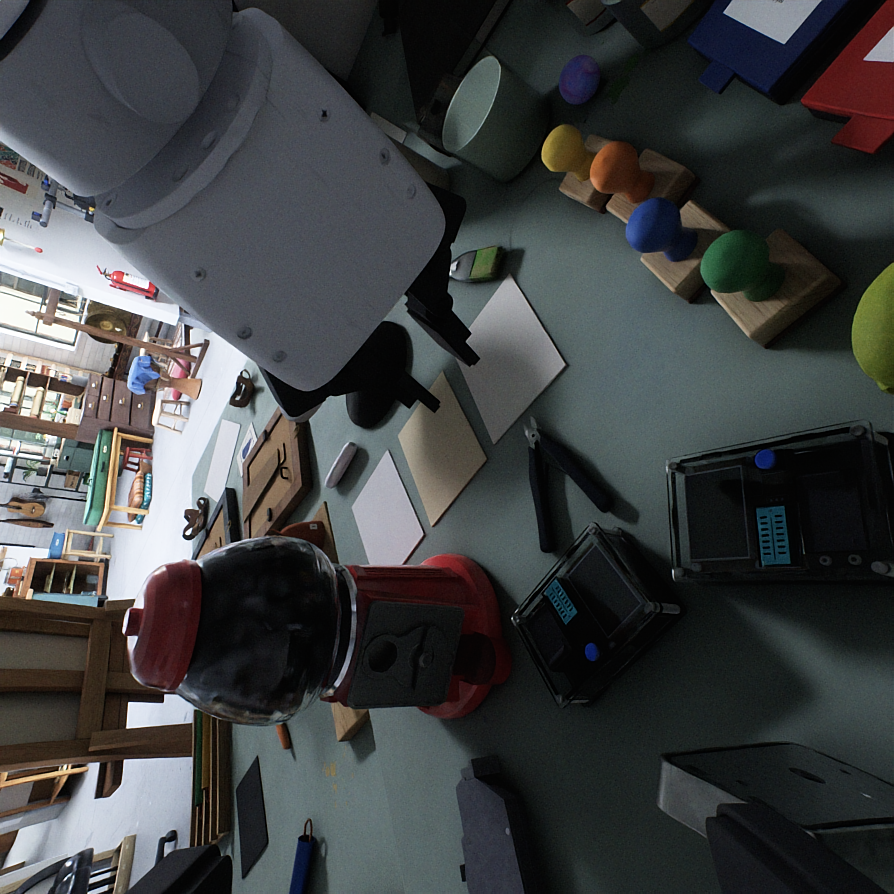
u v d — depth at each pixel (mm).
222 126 168
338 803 744
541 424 515
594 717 414
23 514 9972
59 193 6080
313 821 784
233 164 182
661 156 439
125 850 4294
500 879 430
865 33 351
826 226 355
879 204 337
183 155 174
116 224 199
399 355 738
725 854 73
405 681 457
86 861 3297
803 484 308
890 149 342
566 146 468
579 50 580
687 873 347
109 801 5260
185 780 3784
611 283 483
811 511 304
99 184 167
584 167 491
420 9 873
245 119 168
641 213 384
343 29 1122
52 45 141
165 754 1606
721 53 420
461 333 307
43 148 159
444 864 506
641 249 390
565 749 429
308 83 186
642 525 413
